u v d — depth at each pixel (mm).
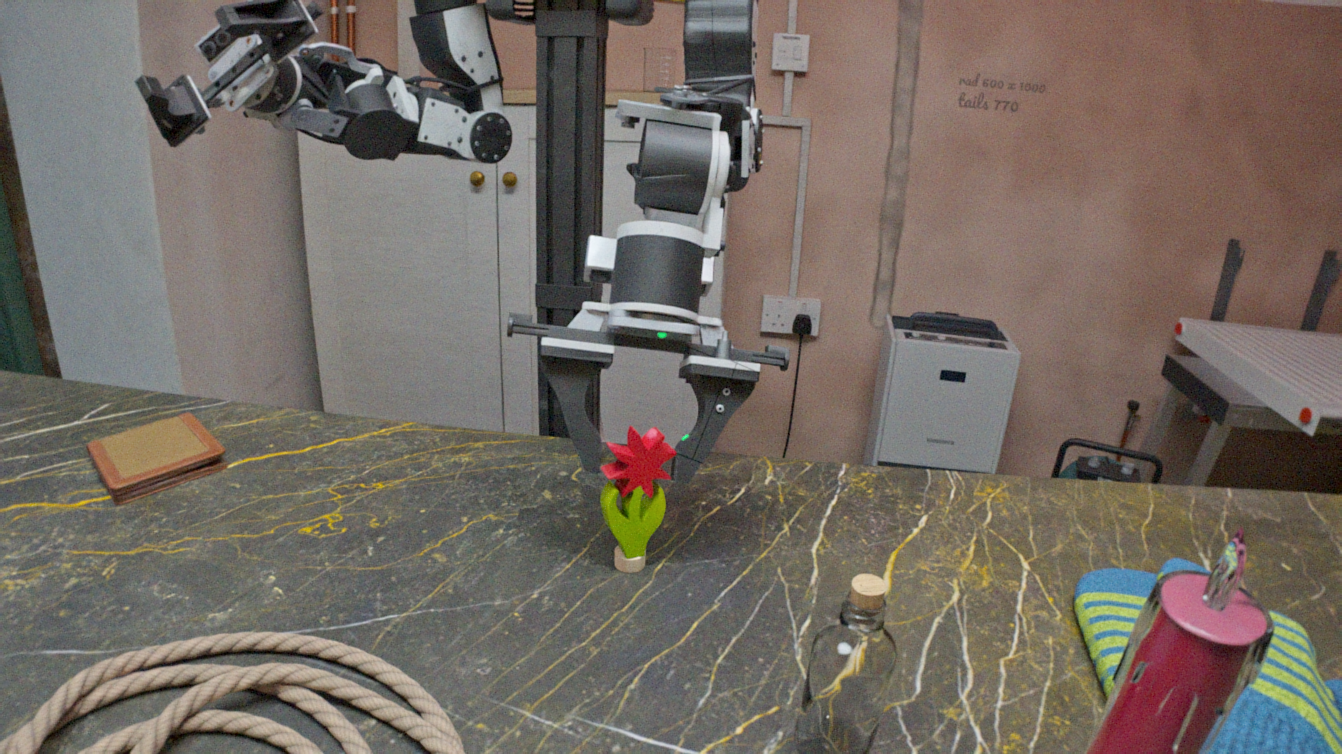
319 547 498
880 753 351
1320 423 1284
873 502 580
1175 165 1691
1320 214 1662
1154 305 1826
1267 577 470
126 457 559
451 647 417
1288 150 1623
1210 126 1640
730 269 1976
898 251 1893
